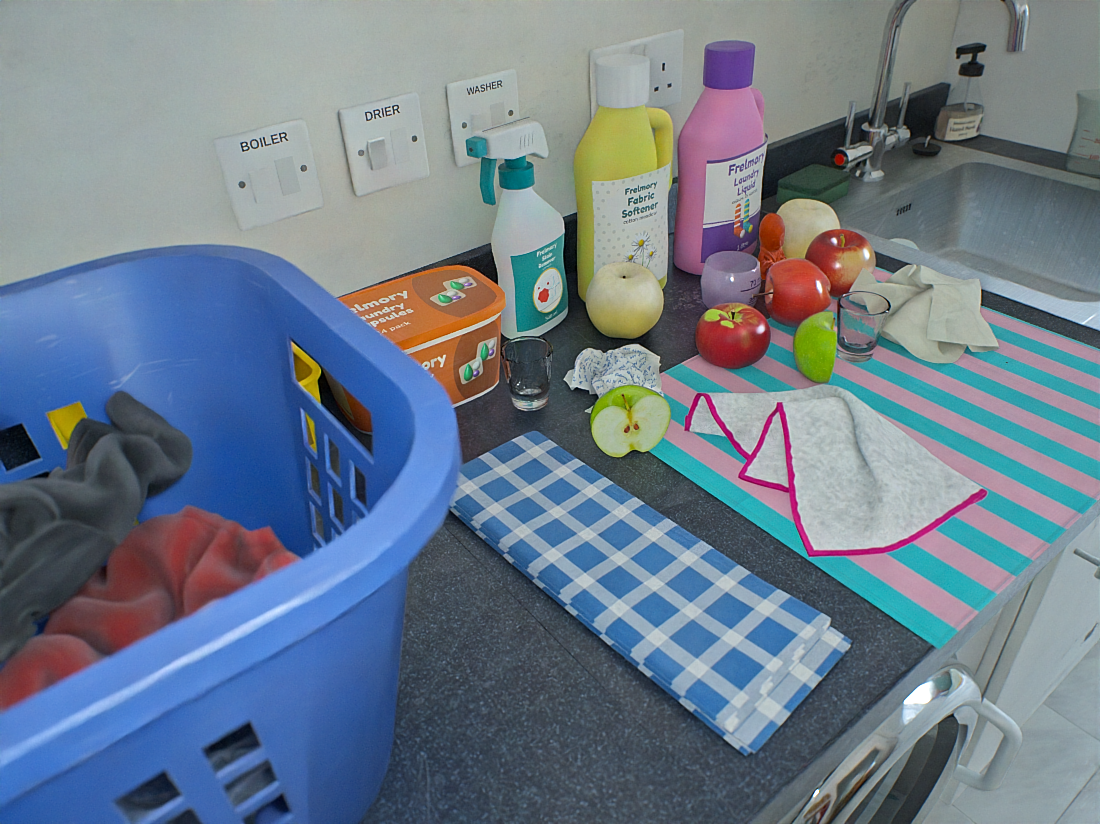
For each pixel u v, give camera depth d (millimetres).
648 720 516
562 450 723
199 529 482
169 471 474
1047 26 1240
